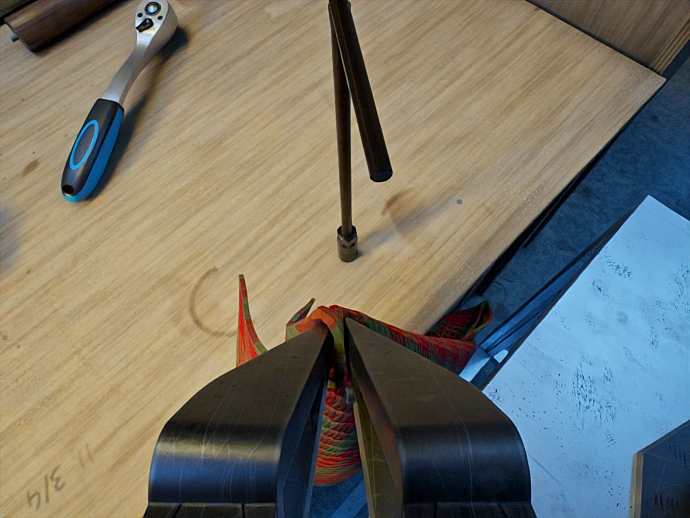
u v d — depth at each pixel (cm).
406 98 51.3
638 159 146.2
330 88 52.3
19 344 40.7
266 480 6.6
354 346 11.7
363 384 10.3
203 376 38.9
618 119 49.1
